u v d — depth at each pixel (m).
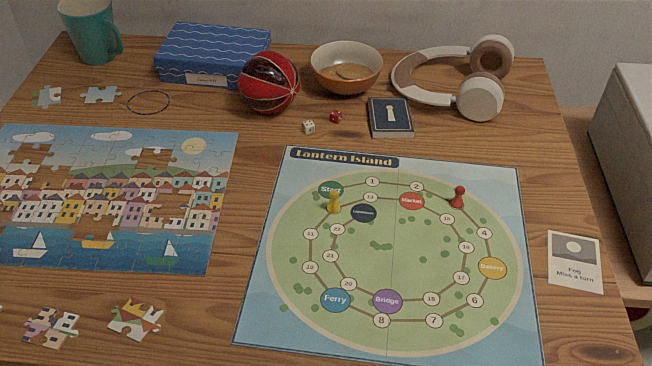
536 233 0.786
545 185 0.851
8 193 0.819
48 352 0.653
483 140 0.920
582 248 0.768
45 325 0.672
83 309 0.693
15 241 0.759
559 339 0.673
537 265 0.748
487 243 0.769
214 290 0.714
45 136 0.906
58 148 0.887
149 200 0.813
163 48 1.001
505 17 1.074
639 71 0.960
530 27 1.083
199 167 0.862
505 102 0.990
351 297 0.707
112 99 0.975
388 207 0.812
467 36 1.106
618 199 0.936
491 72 1.022
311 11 1.097
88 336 0.668
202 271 0.729
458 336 0.671
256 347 0.659
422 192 0.834
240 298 0.707
